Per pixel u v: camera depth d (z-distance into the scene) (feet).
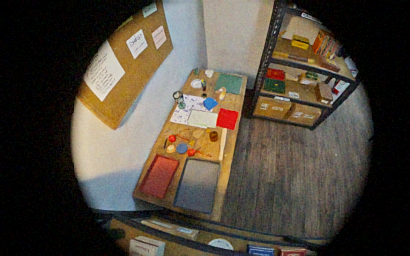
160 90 3.531
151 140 3.592
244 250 3.157
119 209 2.678
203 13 4.941
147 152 3.504
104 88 1.818
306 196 5.574
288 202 5.474
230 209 5.361
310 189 5.712
